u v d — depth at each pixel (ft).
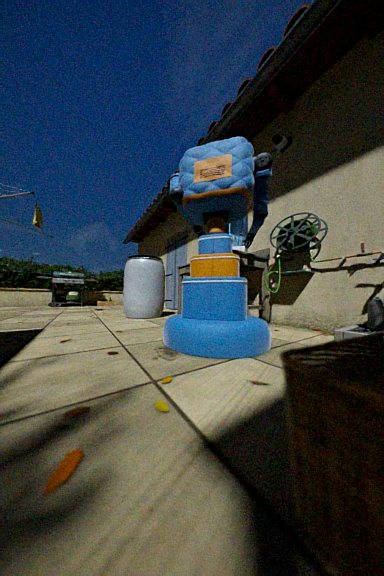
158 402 1.223
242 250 4.610
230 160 2.585
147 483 0.703
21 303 12.347
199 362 2.028
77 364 1.929
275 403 1.249
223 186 2.621
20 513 0.602
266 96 4.880
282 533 0.560
